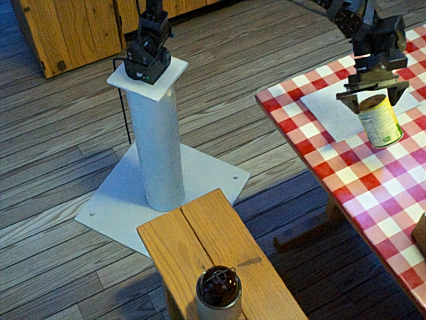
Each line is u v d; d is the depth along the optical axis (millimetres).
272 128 2391
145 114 1683
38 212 2142
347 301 1922
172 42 2723
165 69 1639
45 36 2384
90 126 2402
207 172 2238
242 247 1545
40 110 2458
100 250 2043
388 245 1222
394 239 1231
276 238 2004
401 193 1304
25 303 1922
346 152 1377
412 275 1179
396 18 1166
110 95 2511
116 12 2522
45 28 2355
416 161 1360
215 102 2483
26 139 2360
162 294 1939
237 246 1547
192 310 1437
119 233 2071
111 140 2355
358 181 1325
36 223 2113
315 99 1481
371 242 1231
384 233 1240
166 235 1569
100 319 1886
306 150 1382
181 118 2427
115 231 2076
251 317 1425
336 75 1539
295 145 1395
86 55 2566
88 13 2407
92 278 1977
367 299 1926
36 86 2547
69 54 2514
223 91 2524
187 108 2462
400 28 1165
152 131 1745
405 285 1169
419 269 1187
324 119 1439
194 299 1455
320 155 1372
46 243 2061
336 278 1973
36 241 2066
